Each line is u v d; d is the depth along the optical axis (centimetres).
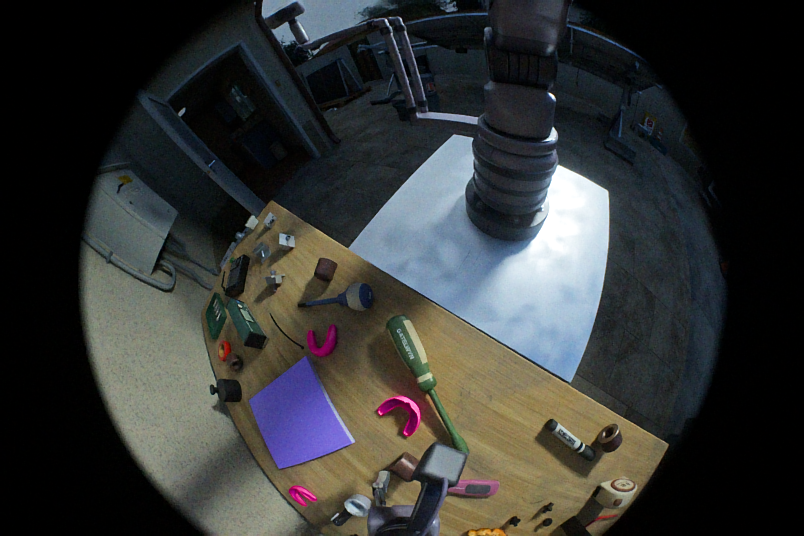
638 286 67.4
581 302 28.9
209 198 134.9
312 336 31.3
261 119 227.8
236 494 12.1
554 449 15.1
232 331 40.0
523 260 35.9
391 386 25.9
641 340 55.6
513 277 35.3
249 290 43.4
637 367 51.1
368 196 155.9
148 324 23.3
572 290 30.4
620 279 75.0
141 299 24.1
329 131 204.8
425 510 5.9
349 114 288.9
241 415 29.3
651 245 68.8
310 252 41.0
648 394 38.5
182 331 37.8
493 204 33.8
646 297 62.1
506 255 37.4
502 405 20.8
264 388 29.7
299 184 207.1
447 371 24.9
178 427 14.0
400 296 31.2
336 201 166.1
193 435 16.3
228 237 173.6
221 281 51.5
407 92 28.2
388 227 48.3
